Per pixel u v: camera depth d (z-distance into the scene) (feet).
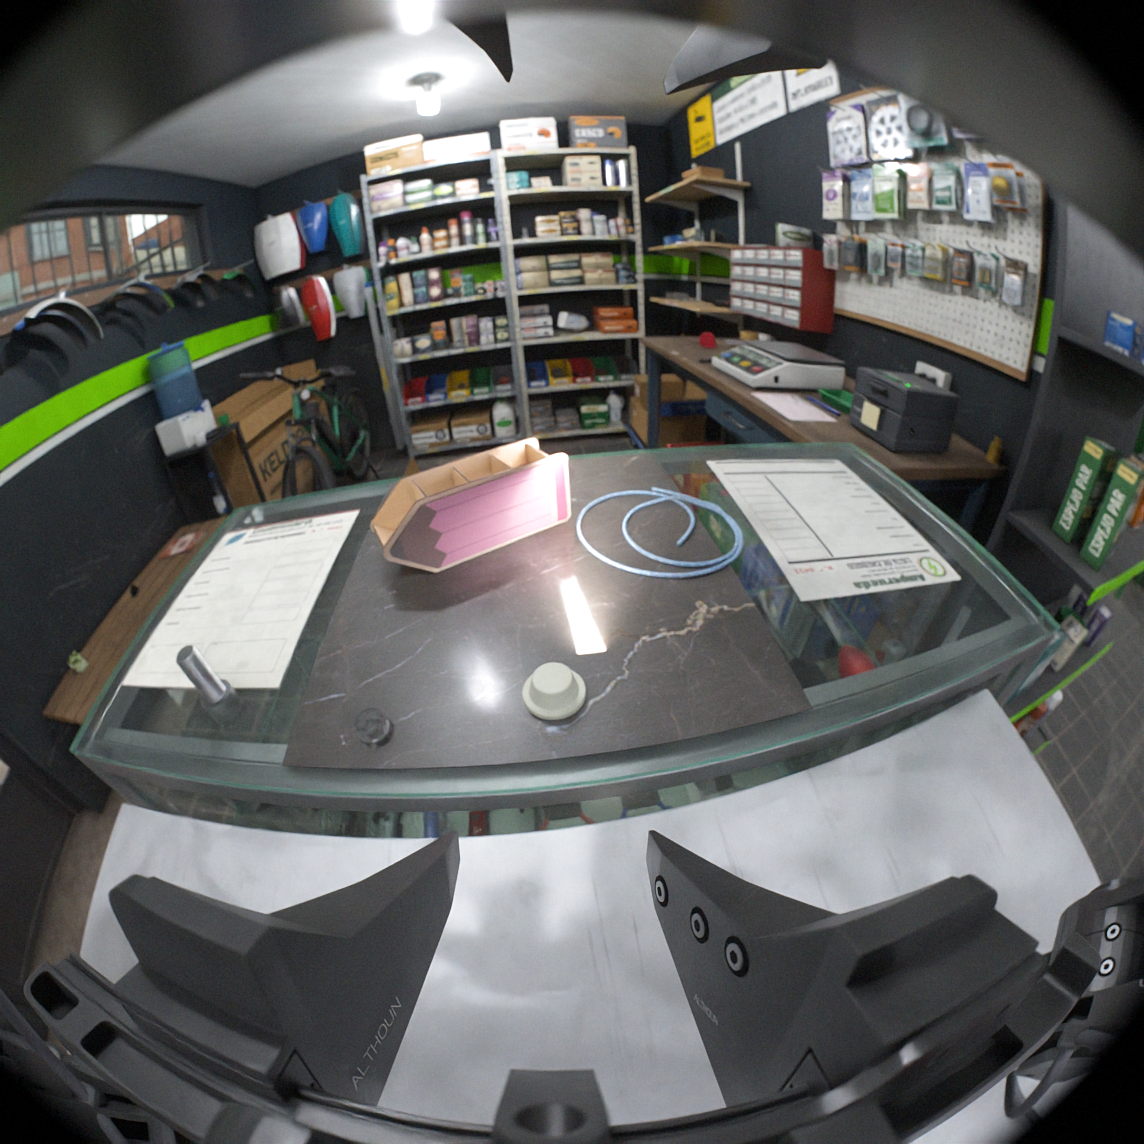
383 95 4.255
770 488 1.602
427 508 1.206
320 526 1.638
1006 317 1.856
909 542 1.249
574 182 6.809
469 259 8.639
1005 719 0.703
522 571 1.302
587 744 0.834
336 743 0.856
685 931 0.227
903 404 2.199
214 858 0.653
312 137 5.087
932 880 0.491
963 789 0.615
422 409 10.741
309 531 1.616
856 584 1.116
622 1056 0.389
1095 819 1.676
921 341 2.942
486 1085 0.353
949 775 0.654
